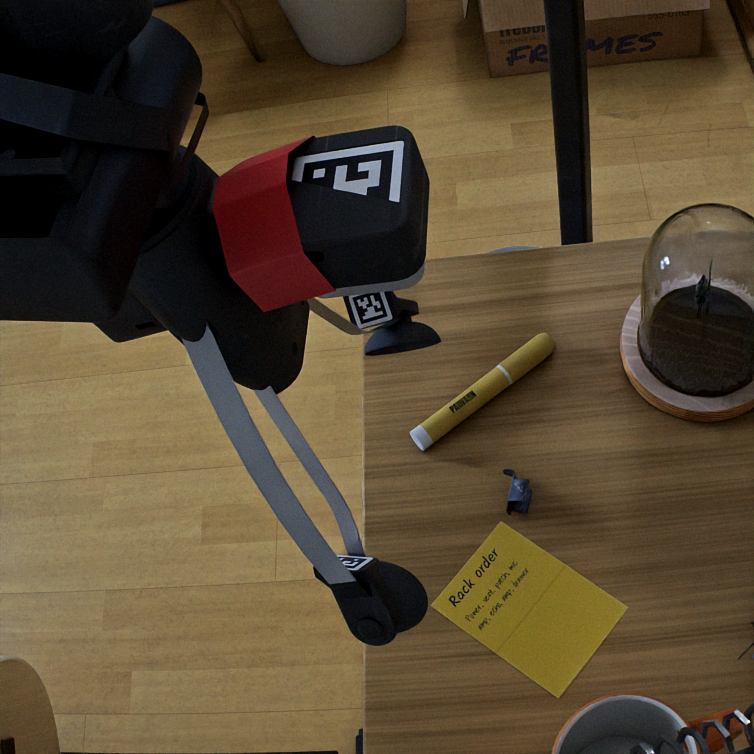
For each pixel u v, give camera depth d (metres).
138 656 1.502
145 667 1.491
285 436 0.438
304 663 1.455
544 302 0.800
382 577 0.472
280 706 1.428
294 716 1.418
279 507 0.422
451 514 0.725
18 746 1.215
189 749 1.417
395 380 0.788
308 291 0.368
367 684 0.674
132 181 0.297
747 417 0.721
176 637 1.507
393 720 0.658
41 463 1.704
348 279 0.363
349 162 0.367
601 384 0.755
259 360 0.404
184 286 0.367
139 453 1.680
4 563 1.620
